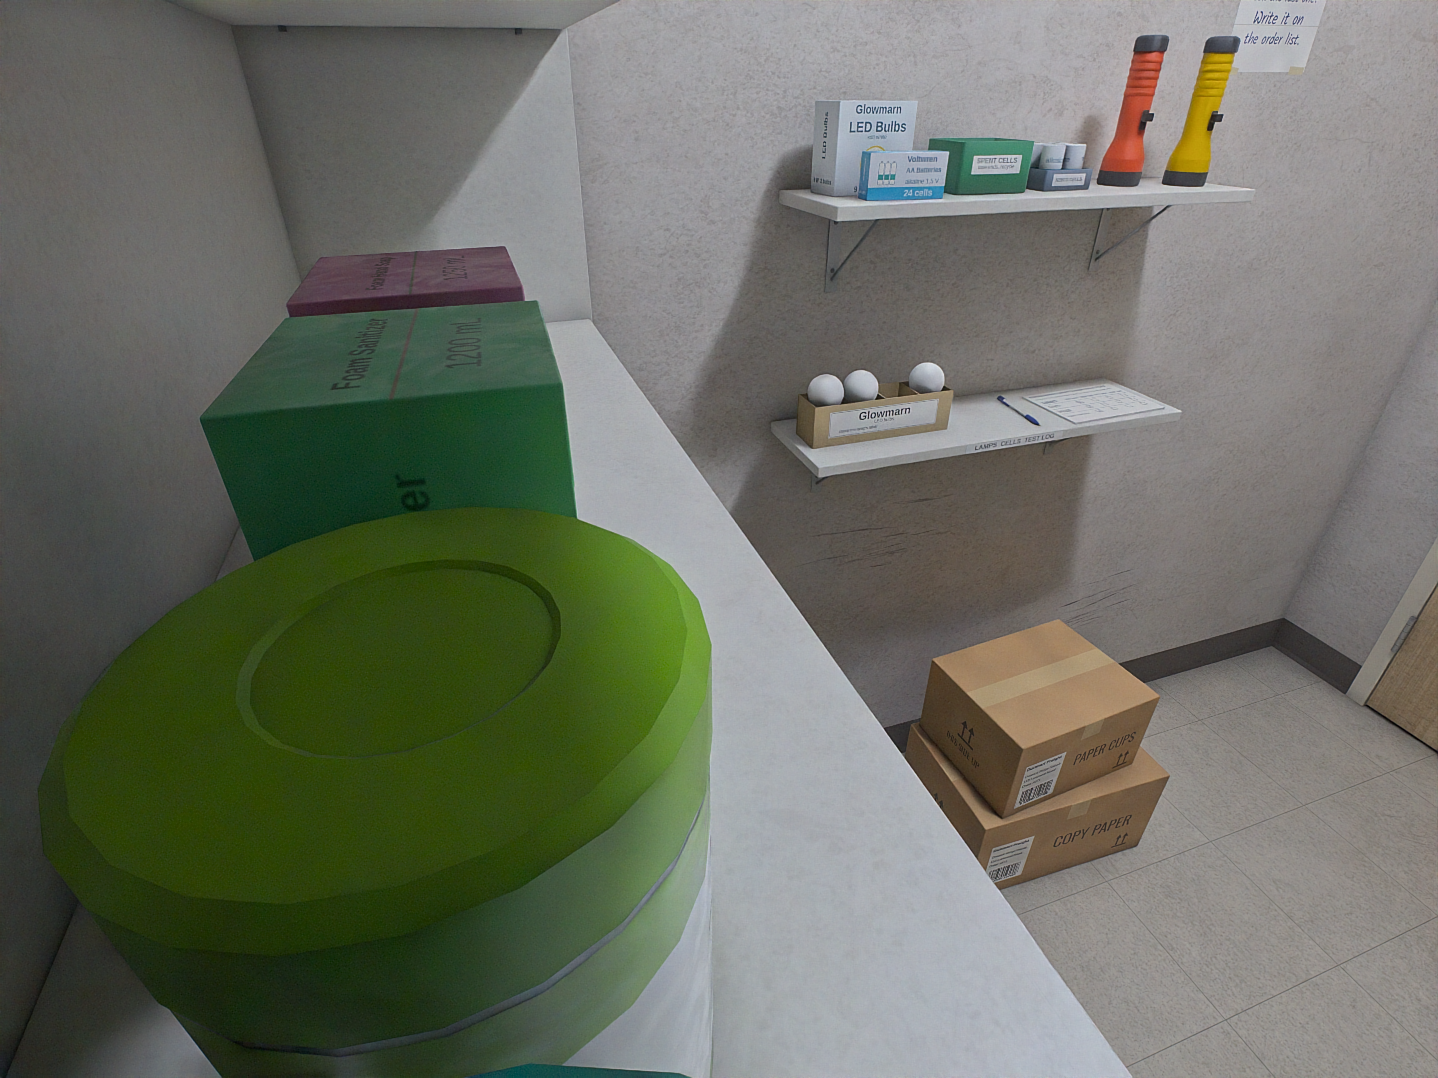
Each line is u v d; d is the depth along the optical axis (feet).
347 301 1.043
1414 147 4.914
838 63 3.490
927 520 5.137
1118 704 4.807
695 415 4.160
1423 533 6.129
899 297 4.211
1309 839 5.569
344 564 0.570
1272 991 4.616
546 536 0.606
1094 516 5.692
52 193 1.243
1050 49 3.785
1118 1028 4.442
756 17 3.284
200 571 1.590
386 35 2.787
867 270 4.065
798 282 3.969
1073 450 5.266
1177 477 5.788
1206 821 5.718
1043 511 5.476
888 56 3.547
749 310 3.957
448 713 0.440
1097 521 5.732
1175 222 4.578
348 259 1.291
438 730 0.428
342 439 0.703
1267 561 6.803
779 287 3.948
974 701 4.845
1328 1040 4.365
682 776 0.442
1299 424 5.966
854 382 3.955
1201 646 7.136
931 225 4.056
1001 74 3.767
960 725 5.044
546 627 0.511
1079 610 6.221
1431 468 5.998
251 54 2.686
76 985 0.892
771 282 3.920
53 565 1.075
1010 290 4.430
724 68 3.344
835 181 3.405
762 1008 0.875
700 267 3.758
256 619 0.511
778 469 4.522
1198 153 3.829
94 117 1.445
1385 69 4.523
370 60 2.808
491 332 0.889
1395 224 5.211
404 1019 0.365
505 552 0.585
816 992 0.891
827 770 1.186
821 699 1.325
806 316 4.082
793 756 1.211
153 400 1.504
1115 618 6.450
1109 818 5.176
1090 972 4.733
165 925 0.330
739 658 1.421
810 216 3.812
